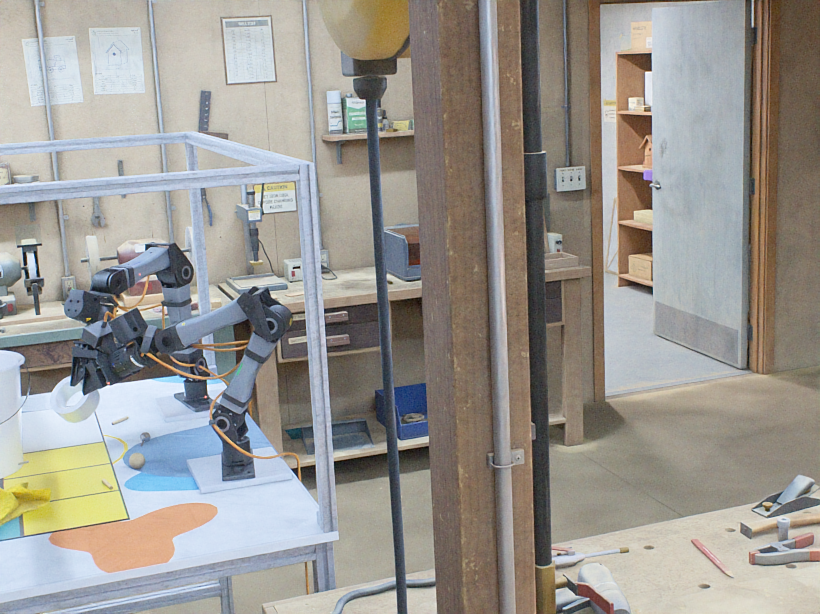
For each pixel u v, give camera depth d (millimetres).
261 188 5076
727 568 2193
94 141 3353
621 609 1977
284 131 5334
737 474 5048
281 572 4297
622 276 9031
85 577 2189
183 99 5151
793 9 6164
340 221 5507
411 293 5028
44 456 2885
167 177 2103
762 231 6375
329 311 4939
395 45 1360
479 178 1188
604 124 9731
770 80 6180
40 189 2033
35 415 3237
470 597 1276
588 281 6034
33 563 2263
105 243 5148
